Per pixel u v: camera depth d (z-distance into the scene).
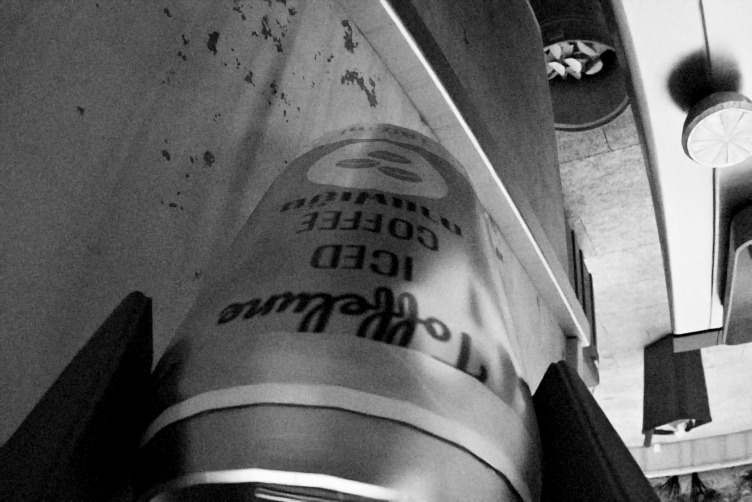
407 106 0.297
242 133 0.173
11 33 0.099
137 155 0.134
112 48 0.128
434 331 0.054
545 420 0.071
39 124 0.107
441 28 0.374
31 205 0.103
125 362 0.054
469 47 0.430
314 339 0.050
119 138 0.129
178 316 0.138
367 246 0.066
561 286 0.487
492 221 0.398
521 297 0.436
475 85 0.421
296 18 0.212
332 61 0.233
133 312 0.059
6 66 0.098
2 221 0.096
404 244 0.069
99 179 0.122
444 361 0.052
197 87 0.157
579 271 1.737
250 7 0.186
